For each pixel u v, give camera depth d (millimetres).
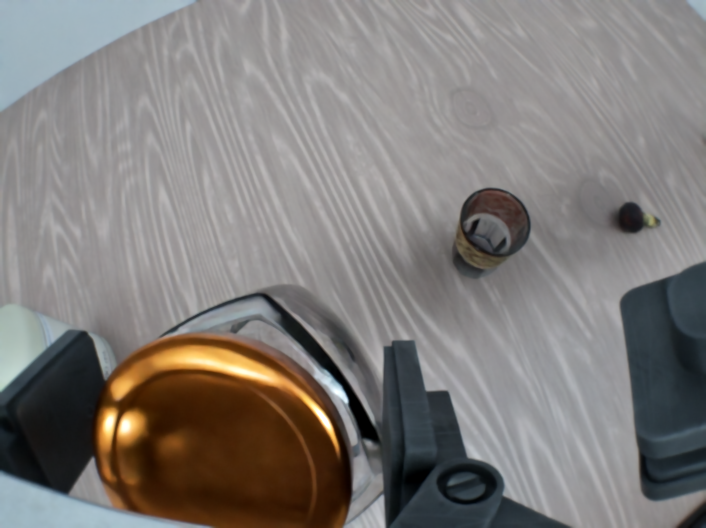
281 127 492
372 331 413
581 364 390
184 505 83
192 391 85
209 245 449
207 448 84
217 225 456
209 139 493
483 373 395
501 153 468
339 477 82
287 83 513
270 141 486
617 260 422
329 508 81
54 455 80
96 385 105
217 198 467
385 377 92
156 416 85
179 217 462
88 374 101
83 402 97
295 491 82
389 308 420
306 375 90
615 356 389
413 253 436
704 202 438
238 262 442
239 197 465
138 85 533
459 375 396
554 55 517
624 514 333
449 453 74
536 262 426
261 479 83
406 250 437
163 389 86
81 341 100
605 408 373
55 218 474
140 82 535
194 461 84
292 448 83
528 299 415
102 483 84
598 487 347
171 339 86
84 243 460
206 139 493
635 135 472
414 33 533
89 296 438
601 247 427
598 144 469
